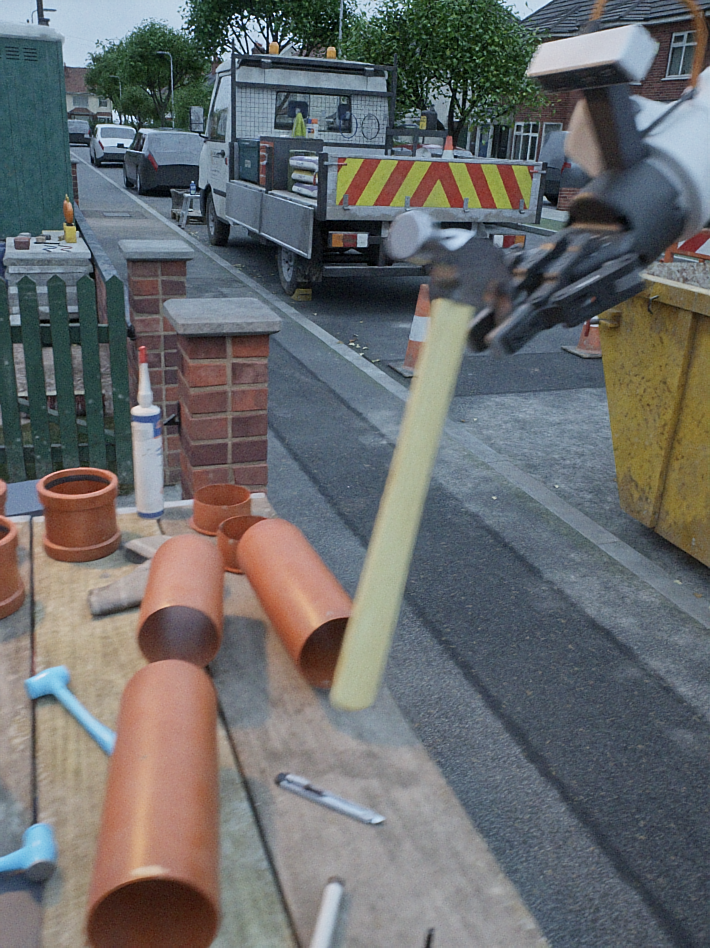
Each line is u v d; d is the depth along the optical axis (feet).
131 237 38.368
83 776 3.107
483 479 12.836
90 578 4.459
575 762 7.026
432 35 60.141
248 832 2.897
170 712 2.806
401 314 24.572
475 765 6.936
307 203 23.004
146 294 10.961
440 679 8.019
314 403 16.051
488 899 2.687
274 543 4.014
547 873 5.940
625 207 1.891
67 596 4.279
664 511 10.583
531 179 23.718
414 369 18.349
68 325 10.574
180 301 7.502
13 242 21.746
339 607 3.483
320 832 2.912
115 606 4.128
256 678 3.714
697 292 9.536
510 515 11.641
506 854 6.082
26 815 2.920
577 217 2.023
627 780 6.855
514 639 8.729
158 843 2.290
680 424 10.181
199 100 155.124
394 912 2.625
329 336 21.431
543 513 11.758
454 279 1.728
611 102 1.850
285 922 2.573
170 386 11.535
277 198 25.183
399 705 7.623
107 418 14.582
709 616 9.329
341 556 10.264
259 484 7.739
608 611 9.350
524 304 1.897
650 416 10.680
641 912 5.673
